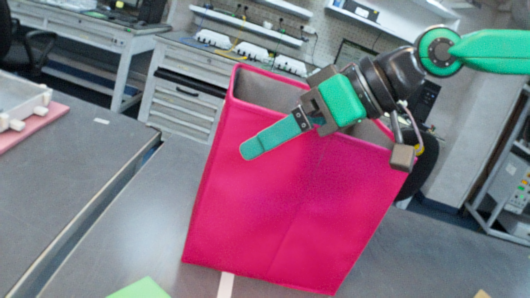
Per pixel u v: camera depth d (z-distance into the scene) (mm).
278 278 519
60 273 382
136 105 3201
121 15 2548
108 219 520
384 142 552
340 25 2972
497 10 2802
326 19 2960
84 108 853
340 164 441
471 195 3616
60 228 454
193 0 2998
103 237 479
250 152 352
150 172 699
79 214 505
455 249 839
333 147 431
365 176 449
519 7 2455
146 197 616
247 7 2903
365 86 327
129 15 2863
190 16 3055
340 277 522
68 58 3233
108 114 875
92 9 2461
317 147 429
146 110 2411
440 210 3413
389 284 614
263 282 521
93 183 588
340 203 464
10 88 724
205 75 2395
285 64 2605
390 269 664
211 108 2410
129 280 426
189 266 497
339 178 450
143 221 552
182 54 2343
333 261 505
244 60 2466
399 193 1967
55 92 874
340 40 3023
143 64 3148
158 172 711
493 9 2832
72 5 2472
